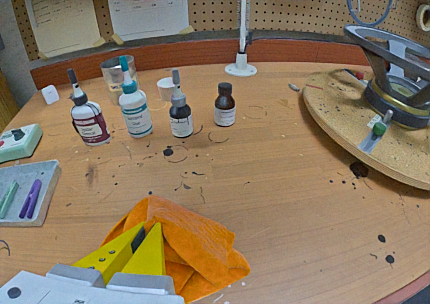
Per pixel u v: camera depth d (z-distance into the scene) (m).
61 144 0.382
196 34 0.613
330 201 0.283
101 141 0.372
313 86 0.435
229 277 0.212
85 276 0.080
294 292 0.200
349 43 0.633
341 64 0.682
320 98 0.399
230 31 0.619
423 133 0.323
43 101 0.526
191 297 0.194
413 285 0.179
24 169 0.315
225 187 0.308
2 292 0.052
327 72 0.499
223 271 0.161
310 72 0.608
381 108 0.348
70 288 0.065
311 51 0.643
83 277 0.079
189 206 0.285
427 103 0.293
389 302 0.172
